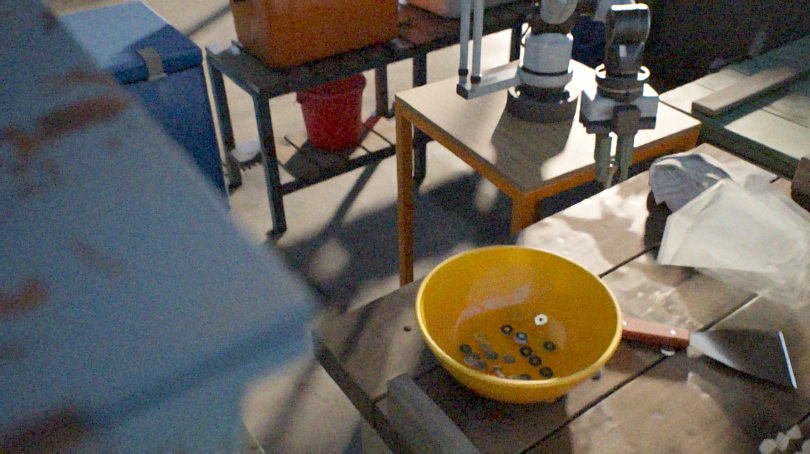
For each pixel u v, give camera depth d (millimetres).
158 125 1946
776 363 924
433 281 943
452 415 876
